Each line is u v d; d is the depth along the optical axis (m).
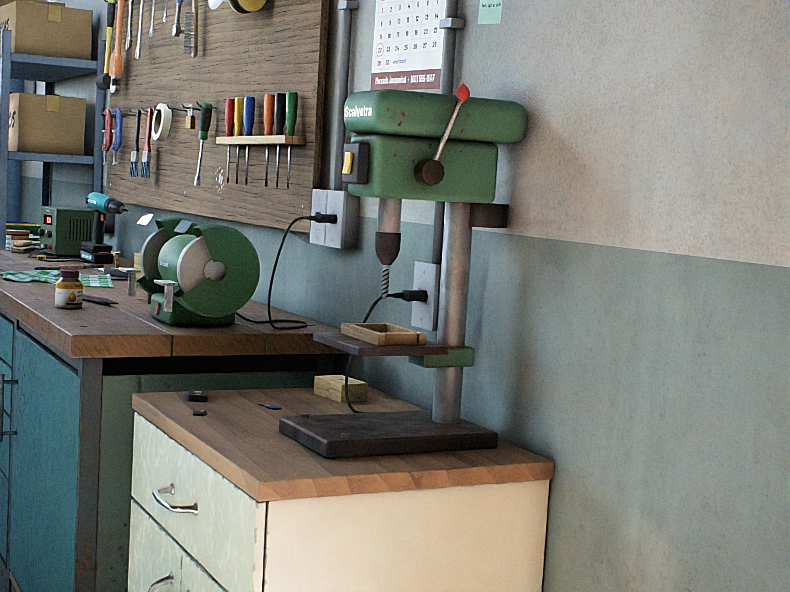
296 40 2.781
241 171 3.104
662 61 1.679
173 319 2.488
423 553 1.811
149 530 2.156
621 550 1.750
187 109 3.521
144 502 2.187
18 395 2.929
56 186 5.345
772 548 1.485
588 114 1.831
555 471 1.900
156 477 2.120
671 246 1.658
